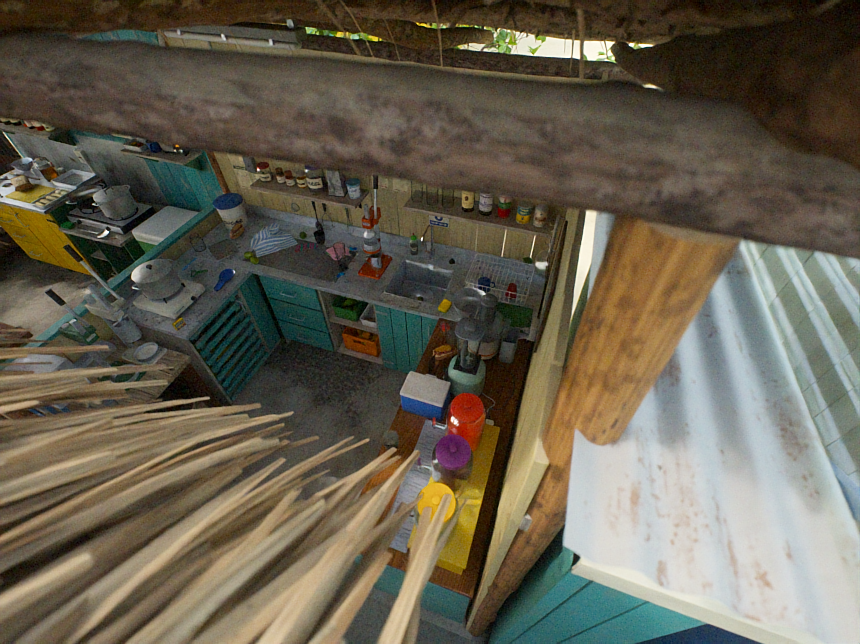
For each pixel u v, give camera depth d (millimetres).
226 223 3270
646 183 297
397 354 3163
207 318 2685
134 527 404
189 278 2914
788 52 246
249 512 517
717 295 769
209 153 3155
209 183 3499
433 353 2383
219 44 2528
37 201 3610
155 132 403
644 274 351
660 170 290
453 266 3002
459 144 322
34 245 4086
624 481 498
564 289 934
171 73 371
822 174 265
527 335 2552
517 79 320
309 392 3305
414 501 605
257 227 3337
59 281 4214
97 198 3468
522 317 2639
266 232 3224
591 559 447
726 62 327
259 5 711
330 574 380
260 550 371
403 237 3103
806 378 1671
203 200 3676
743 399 592
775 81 248
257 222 3385
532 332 2328
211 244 3183
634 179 298
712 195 288
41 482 419
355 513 546
